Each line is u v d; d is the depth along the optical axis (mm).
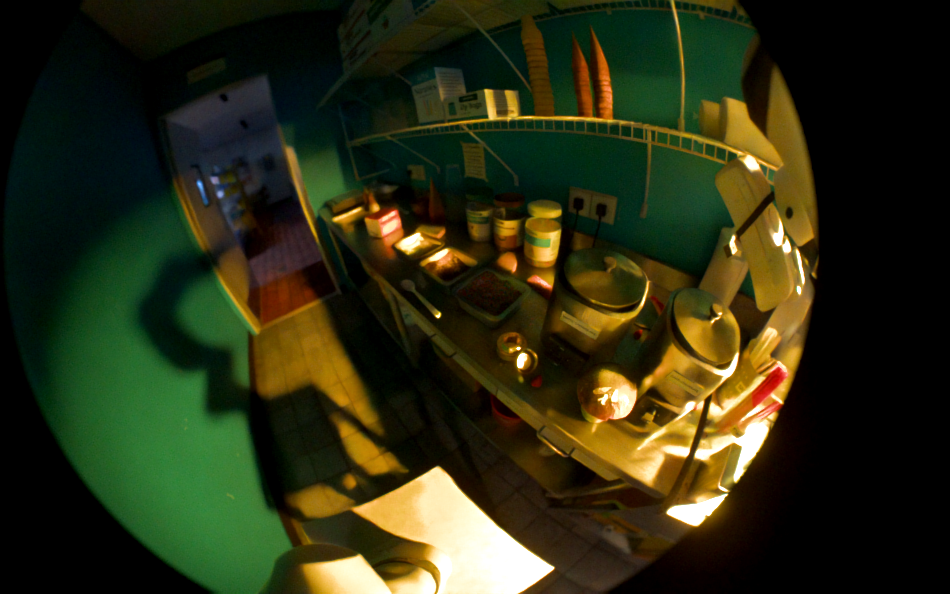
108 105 335
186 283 1078
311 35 1322
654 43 205
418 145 1361
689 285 345
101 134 335
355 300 2160
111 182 462
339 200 1702
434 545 168
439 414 1078
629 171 473
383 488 703
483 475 695
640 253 508
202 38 830
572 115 561
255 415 1045
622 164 486
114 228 475
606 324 280
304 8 1135
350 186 2002
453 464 788
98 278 317
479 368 471
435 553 141
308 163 1739
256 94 2861
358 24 726
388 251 1021
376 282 1958
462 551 143
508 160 877
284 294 2442
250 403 1098
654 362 205
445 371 1109
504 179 940
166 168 1074
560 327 375
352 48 861
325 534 187
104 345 245
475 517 218
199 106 2067
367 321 1882
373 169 2065
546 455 541
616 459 165
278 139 6597
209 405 696
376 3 544
